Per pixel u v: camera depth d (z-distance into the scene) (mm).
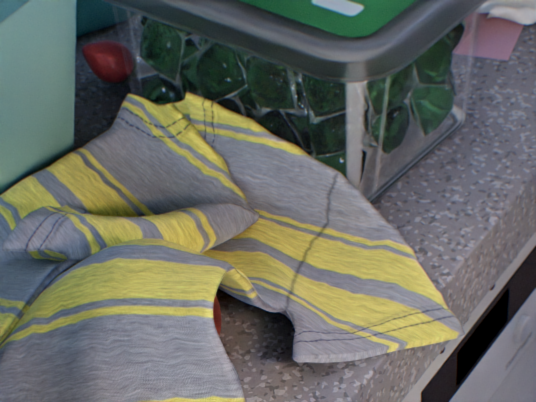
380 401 696
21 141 757
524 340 916
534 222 790
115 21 899
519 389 967
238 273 647
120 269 647
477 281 749
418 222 748
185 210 726
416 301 701
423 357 723
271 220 751
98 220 697
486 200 755
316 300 704
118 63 837
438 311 699
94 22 892
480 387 890
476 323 846
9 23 702
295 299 696
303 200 749
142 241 660
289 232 744
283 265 721
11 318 672
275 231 743
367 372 677
